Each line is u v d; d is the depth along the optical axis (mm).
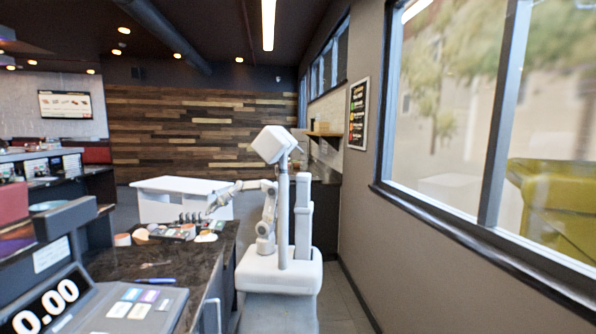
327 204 2455
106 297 661
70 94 7017
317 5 2914
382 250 1590
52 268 875
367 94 1768
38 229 560
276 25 3502
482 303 850
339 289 2132
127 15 3274
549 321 648
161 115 5499
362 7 1893
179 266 932
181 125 5605
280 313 1254
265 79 5742
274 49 4570
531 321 692
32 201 3238
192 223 1559
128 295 681
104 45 4525
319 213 2457
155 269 910
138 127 5465
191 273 889
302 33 3778
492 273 811
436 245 1080
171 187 2651
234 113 5755
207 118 5677
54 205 923
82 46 4606
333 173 2698
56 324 547
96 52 4971
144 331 589
